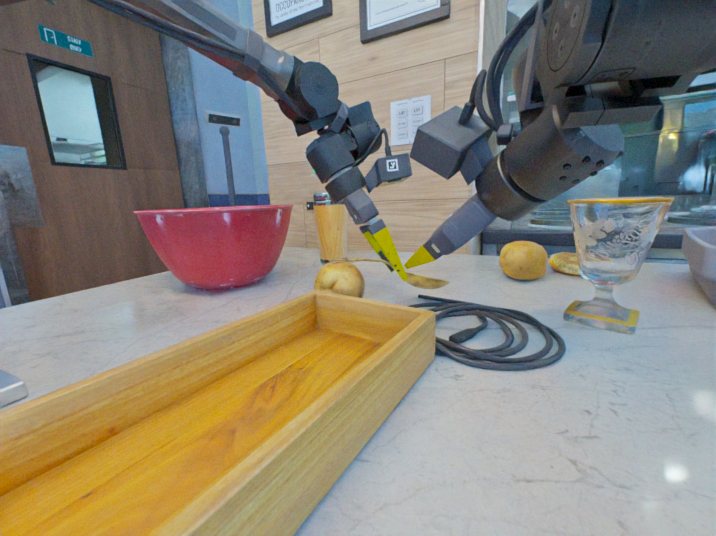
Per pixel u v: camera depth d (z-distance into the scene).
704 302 0.417
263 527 0.126
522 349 0.310
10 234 1.248
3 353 0.346
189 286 0.602
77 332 0.397
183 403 0.229
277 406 0.221
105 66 1.629
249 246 0.524
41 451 0.171
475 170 0.274
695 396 0.231
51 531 0.142
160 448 0.187
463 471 0.176
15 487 0.164
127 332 0.391
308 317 0.345
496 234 1.022
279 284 0.591
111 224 1.693
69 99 3.759
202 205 2.005
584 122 0.183
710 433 0.196
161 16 0.298
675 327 0.346
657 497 0.157
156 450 0.185
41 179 1.435
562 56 0.163
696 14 0.131
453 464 0.180
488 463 0.180
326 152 0.410
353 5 0.917
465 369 0.278
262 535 0.126
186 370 0.235
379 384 0.200
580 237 0.354
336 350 0.300
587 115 0.179
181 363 0.231
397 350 0.219
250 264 0.545
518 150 0.231
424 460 0.184
